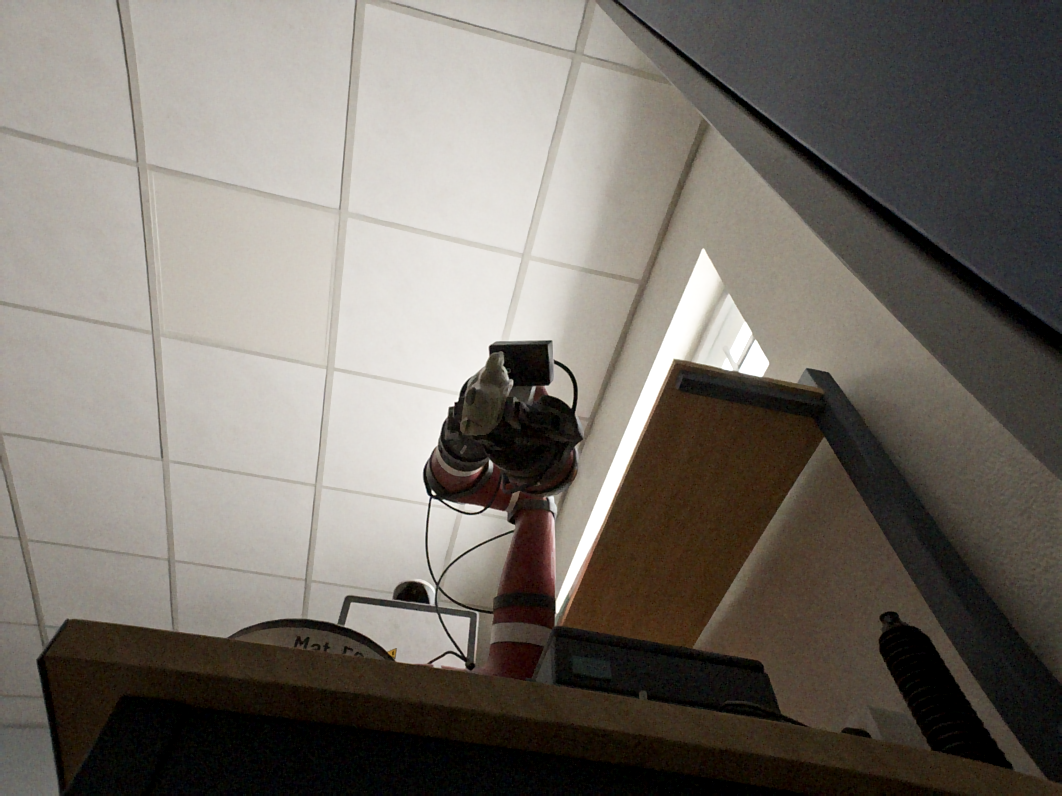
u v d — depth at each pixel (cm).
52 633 341.5
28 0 189.6
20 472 282.7
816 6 27.8
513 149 206.8
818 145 25.1
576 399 74.3
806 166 25.7
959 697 61.6
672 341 199.0
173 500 290.9
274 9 187.6
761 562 121.3
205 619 335.3
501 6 186.1
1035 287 14.7
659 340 203.0
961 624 69.2
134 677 42.7
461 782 44.2
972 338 16.0
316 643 49.7
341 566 313.4
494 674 108.2
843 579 98.6
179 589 323.0
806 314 123.2
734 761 47.3
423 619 127.8
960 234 17.1
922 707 62.4
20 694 368.9
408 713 44.7
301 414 264.5
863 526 96.6
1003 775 50.7
